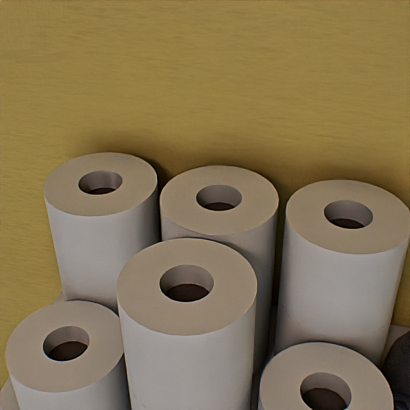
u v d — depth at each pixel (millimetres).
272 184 637
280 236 673
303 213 548
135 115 630
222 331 445
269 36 547
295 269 548
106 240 569
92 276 596
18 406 628
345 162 601
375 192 570
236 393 501
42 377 534
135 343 467
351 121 575
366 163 596
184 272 503
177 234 546
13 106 662
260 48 556
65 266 607
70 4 577
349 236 521
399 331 695
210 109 604
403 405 570
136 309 460
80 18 583
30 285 826
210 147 630
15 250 793
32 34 606
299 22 534
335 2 516
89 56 604
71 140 669
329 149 597
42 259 790
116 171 609
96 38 591
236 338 461
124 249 581
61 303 605
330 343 556
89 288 606
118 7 567
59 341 589
